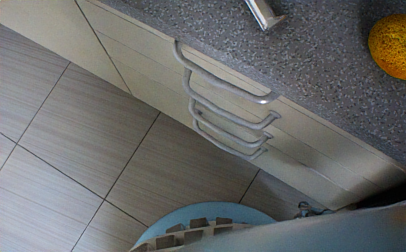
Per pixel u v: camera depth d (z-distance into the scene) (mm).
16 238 1540
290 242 102
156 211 1468
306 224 119
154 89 1152
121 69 1155
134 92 1322
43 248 1518
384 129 516
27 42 1642
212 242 124
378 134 517
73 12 931
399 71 503
